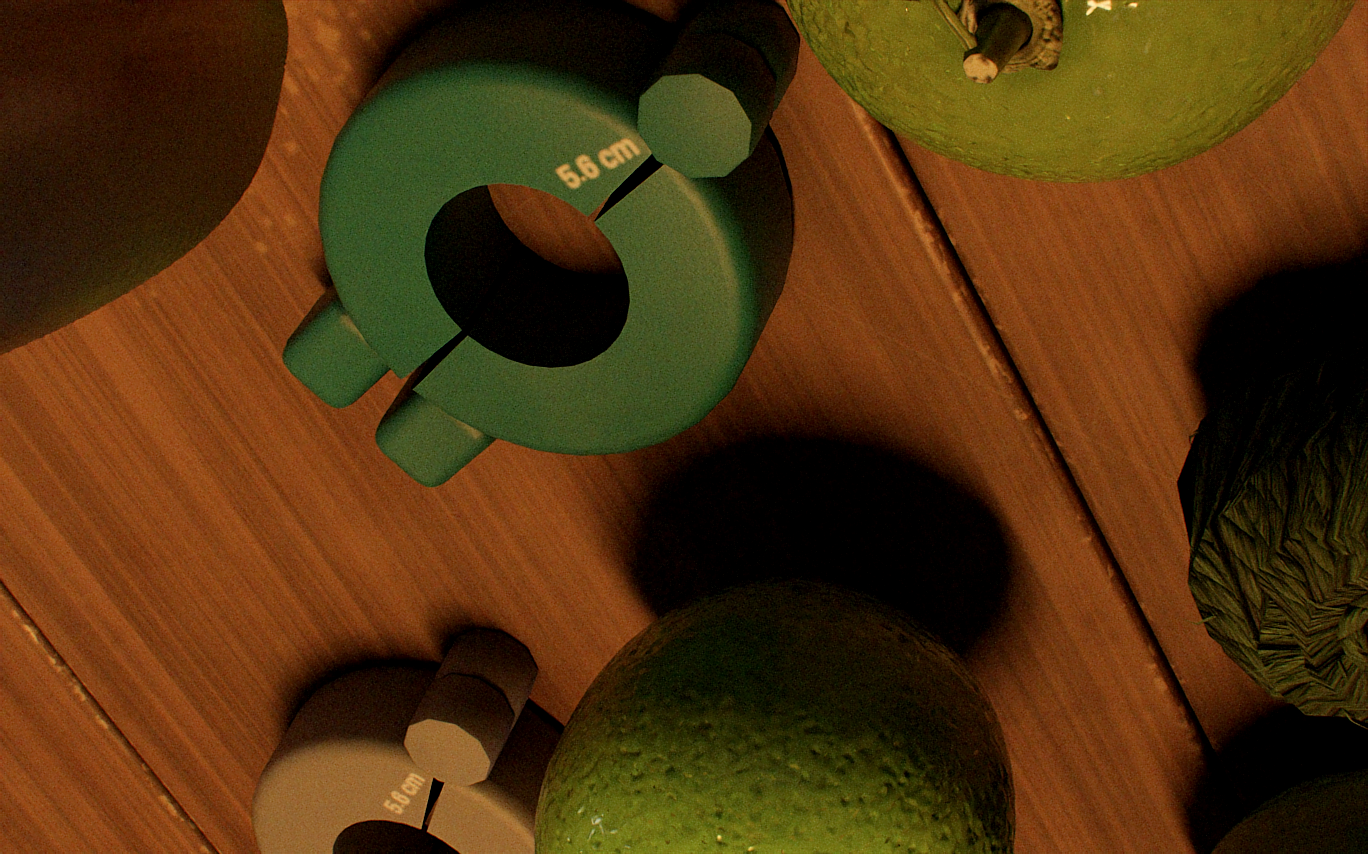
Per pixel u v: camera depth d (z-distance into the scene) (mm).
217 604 356
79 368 334
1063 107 191
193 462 338
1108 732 314
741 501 309
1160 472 284
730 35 254
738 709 258
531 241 293
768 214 267
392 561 338
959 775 263
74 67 111
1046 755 320
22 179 111
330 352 291
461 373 283
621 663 275
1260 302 265
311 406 323
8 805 410
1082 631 304
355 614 347
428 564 336
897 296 280
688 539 316
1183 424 279
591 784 263
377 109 263
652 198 258
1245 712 304
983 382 284
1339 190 253
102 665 375
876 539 306
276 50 126
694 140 251
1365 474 230
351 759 337
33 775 402
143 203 120
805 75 265
